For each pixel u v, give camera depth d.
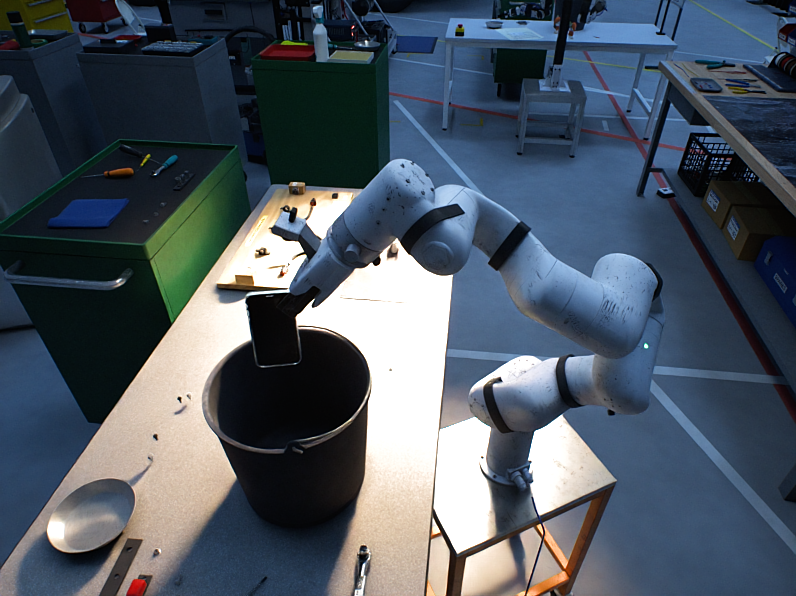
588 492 1.181
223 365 0.990
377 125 3.010
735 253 2.742
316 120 3.031
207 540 0.996
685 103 2.984
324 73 2.868
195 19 4.492
